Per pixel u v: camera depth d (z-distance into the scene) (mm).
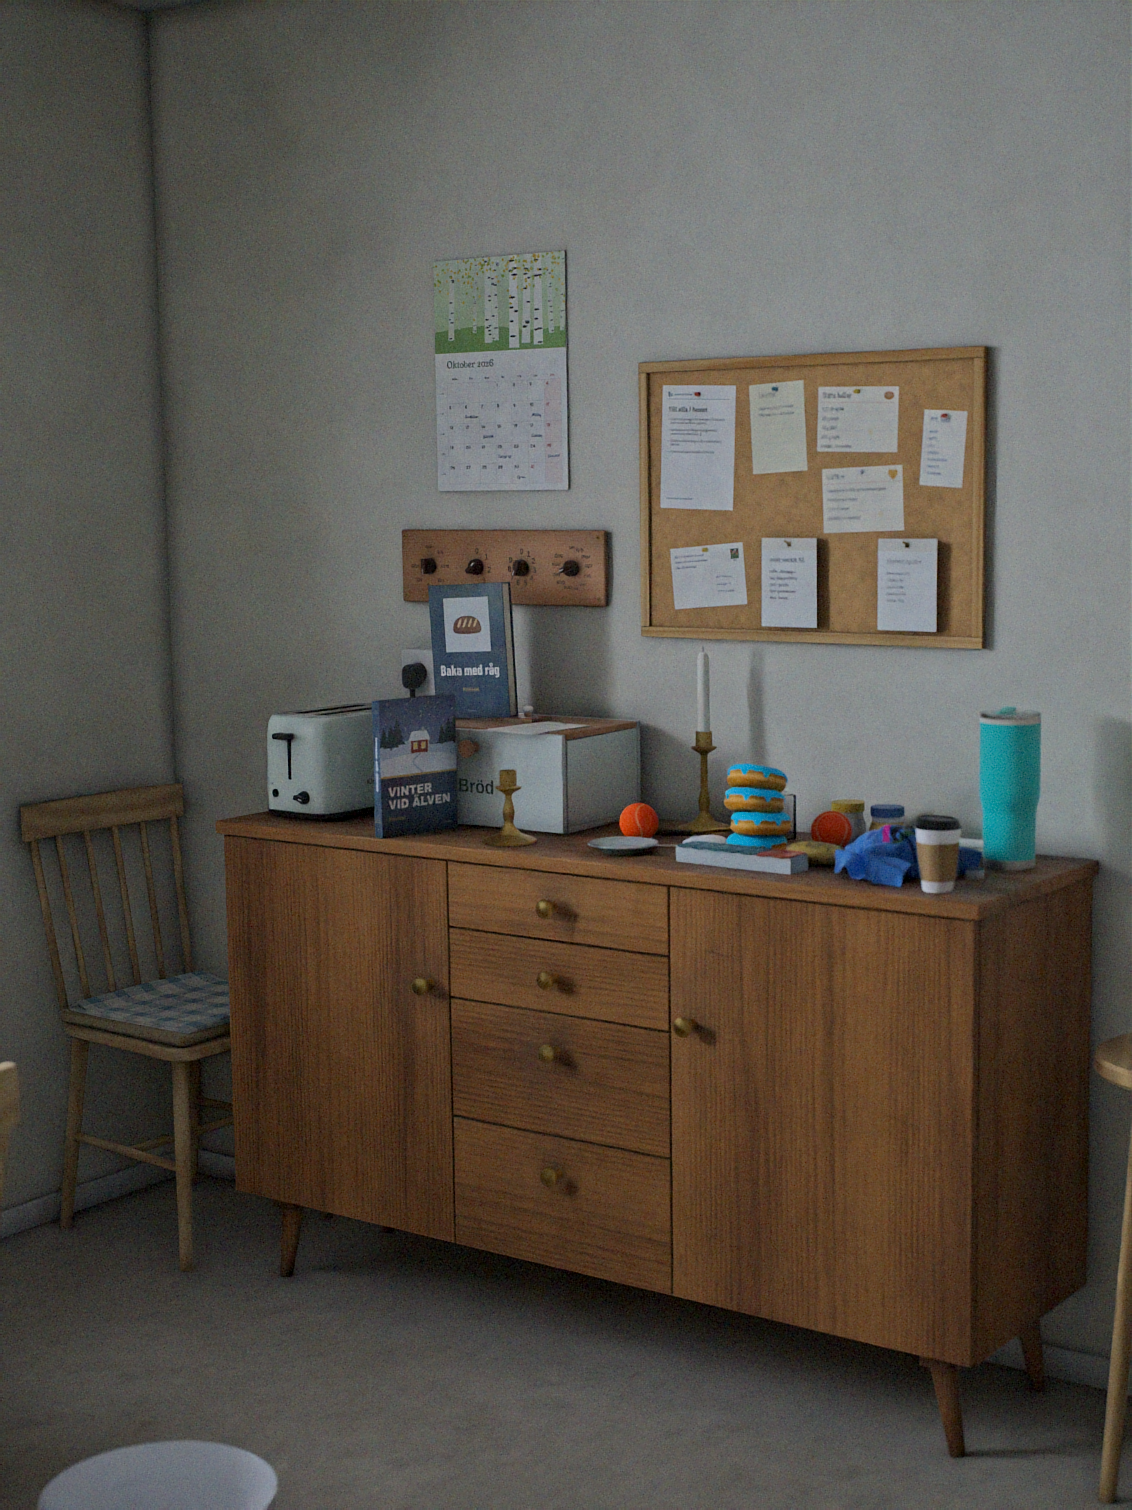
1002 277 3496
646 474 3907
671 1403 3567
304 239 4331
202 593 4600
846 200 3640
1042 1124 3407
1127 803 3472
